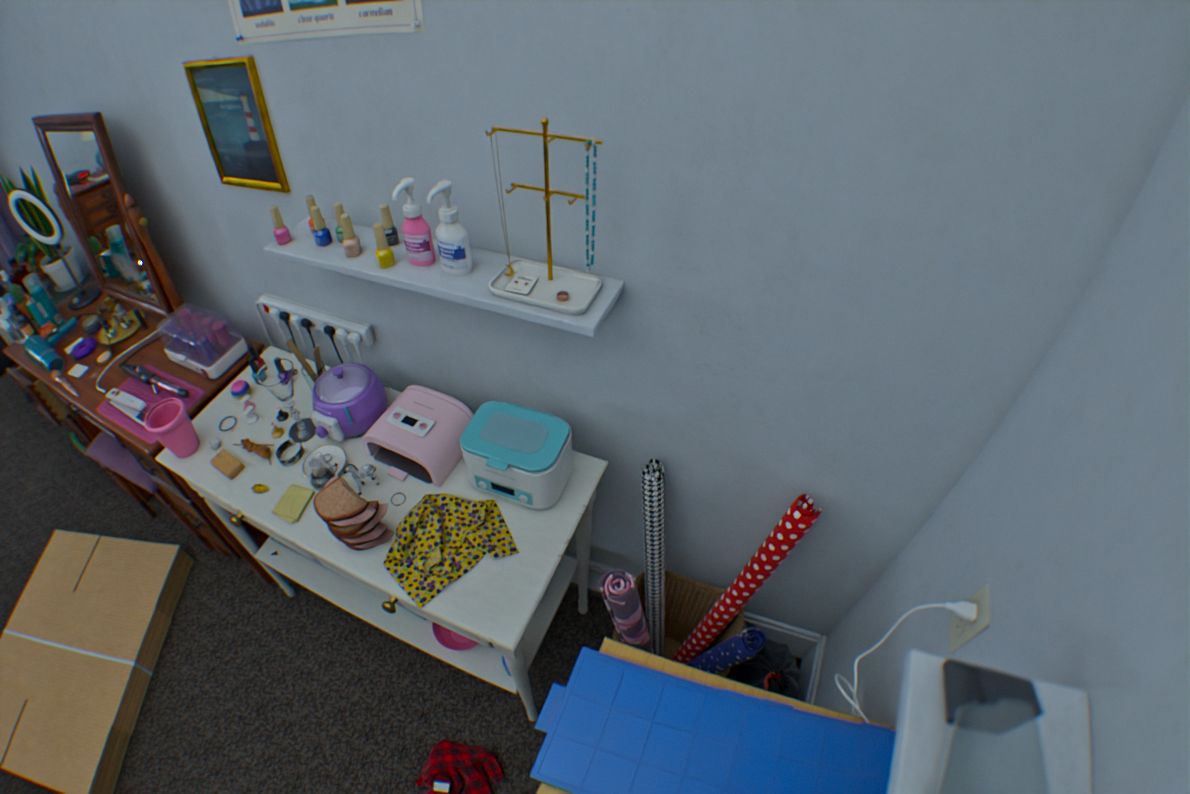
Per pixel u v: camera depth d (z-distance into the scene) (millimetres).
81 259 1821
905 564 1067
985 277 680
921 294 740
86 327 1449
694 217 811
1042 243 613
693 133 724
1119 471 473
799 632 1481
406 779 1319
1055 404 649
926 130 595
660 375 1051
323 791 1271
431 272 953
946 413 850
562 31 689
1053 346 688
